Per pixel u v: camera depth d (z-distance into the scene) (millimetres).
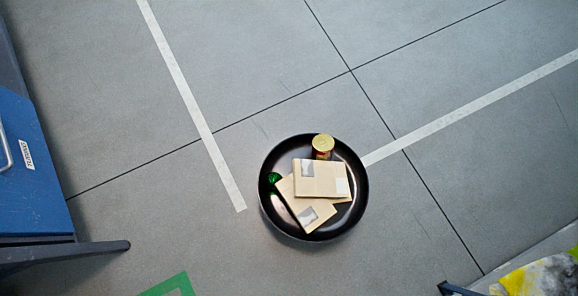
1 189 666
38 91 1304
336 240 1156
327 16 1436
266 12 1436
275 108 1302
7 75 1024
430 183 1223
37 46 1365
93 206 1175
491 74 1365
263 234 1157
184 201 1187
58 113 1278
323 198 973
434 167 1242
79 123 1268
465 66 1374
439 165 1244
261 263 1129
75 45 1369
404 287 1114
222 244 1145
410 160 1248
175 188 1200
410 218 1184
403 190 1213
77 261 1120
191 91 1317
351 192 1043
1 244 630
